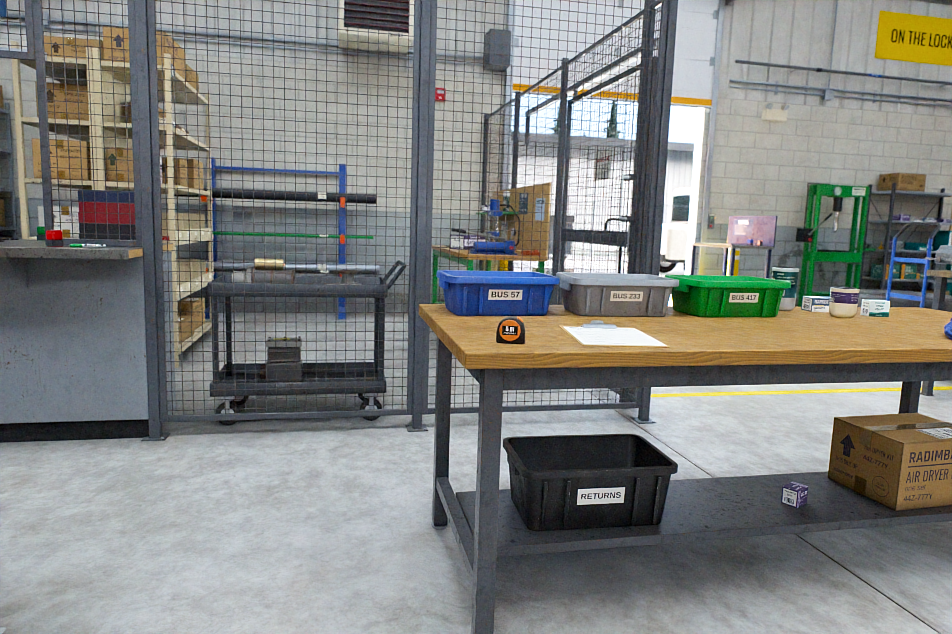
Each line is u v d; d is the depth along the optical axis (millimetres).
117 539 2251
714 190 8742
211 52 7247
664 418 3917
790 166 8934
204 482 2754
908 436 2262
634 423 3807
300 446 3227
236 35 7214
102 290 3124
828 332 2028
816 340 1866
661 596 2014
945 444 2235
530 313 2169
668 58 3558
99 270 3109
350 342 5994
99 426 3223
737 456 3296
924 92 9218
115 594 1928
